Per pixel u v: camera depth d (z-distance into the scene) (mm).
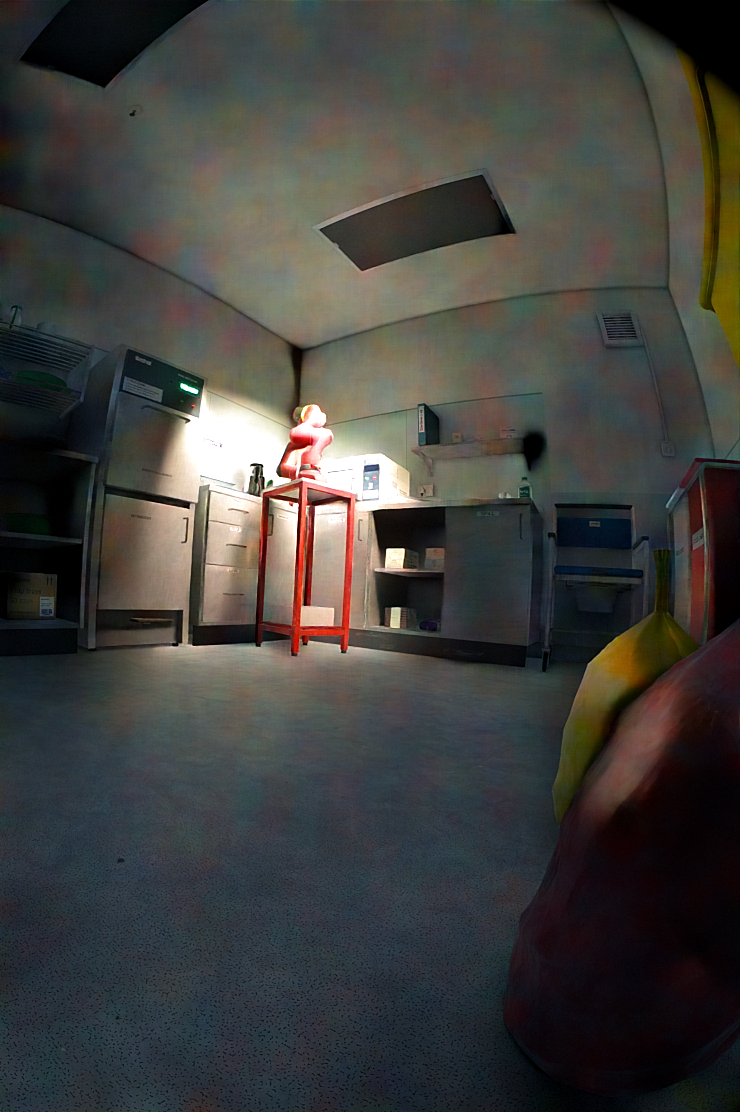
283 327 3320
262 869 442
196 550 2344
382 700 1326
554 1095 101
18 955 234
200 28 480
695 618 1119
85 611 1876
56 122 901
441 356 2843
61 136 1018
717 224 189
